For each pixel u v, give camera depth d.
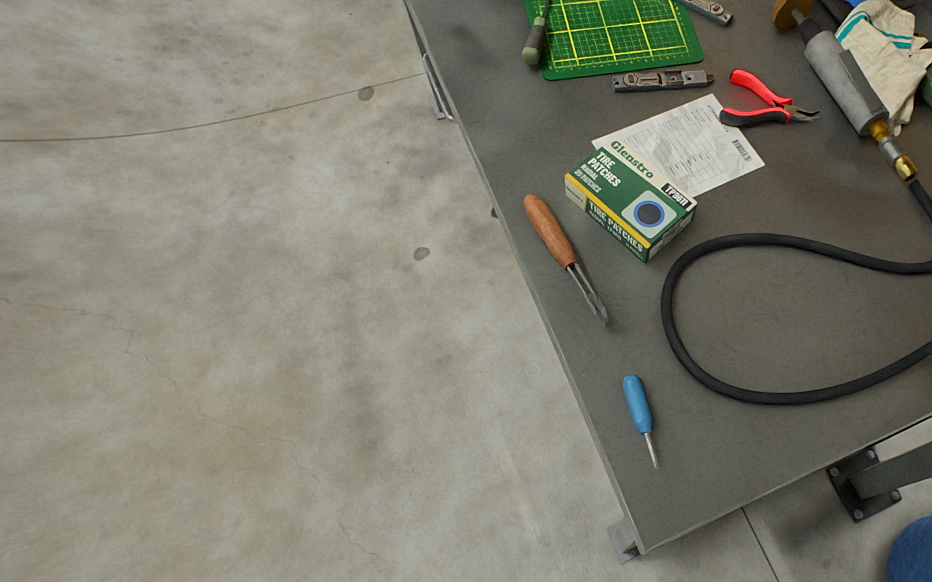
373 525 1.355
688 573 1.367
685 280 0.662
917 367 0.642
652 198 0.658
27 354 1.453
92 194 1.622
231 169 1.689
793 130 0.759
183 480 1.363
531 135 0.723
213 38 1.860
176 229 1.603
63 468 1.363
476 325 1.564
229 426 1.415
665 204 0.656
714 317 0.646
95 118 1.710
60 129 1.686
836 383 0.627
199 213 1.627
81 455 1.374
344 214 1.662
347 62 1.874
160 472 1.367
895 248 0.700
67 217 1.591
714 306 0.652
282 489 1.369
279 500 1.360
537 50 0.746
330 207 1.667
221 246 1.594
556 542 1.371
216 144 1.716
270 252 1.599
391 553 1.335
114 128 1.705
